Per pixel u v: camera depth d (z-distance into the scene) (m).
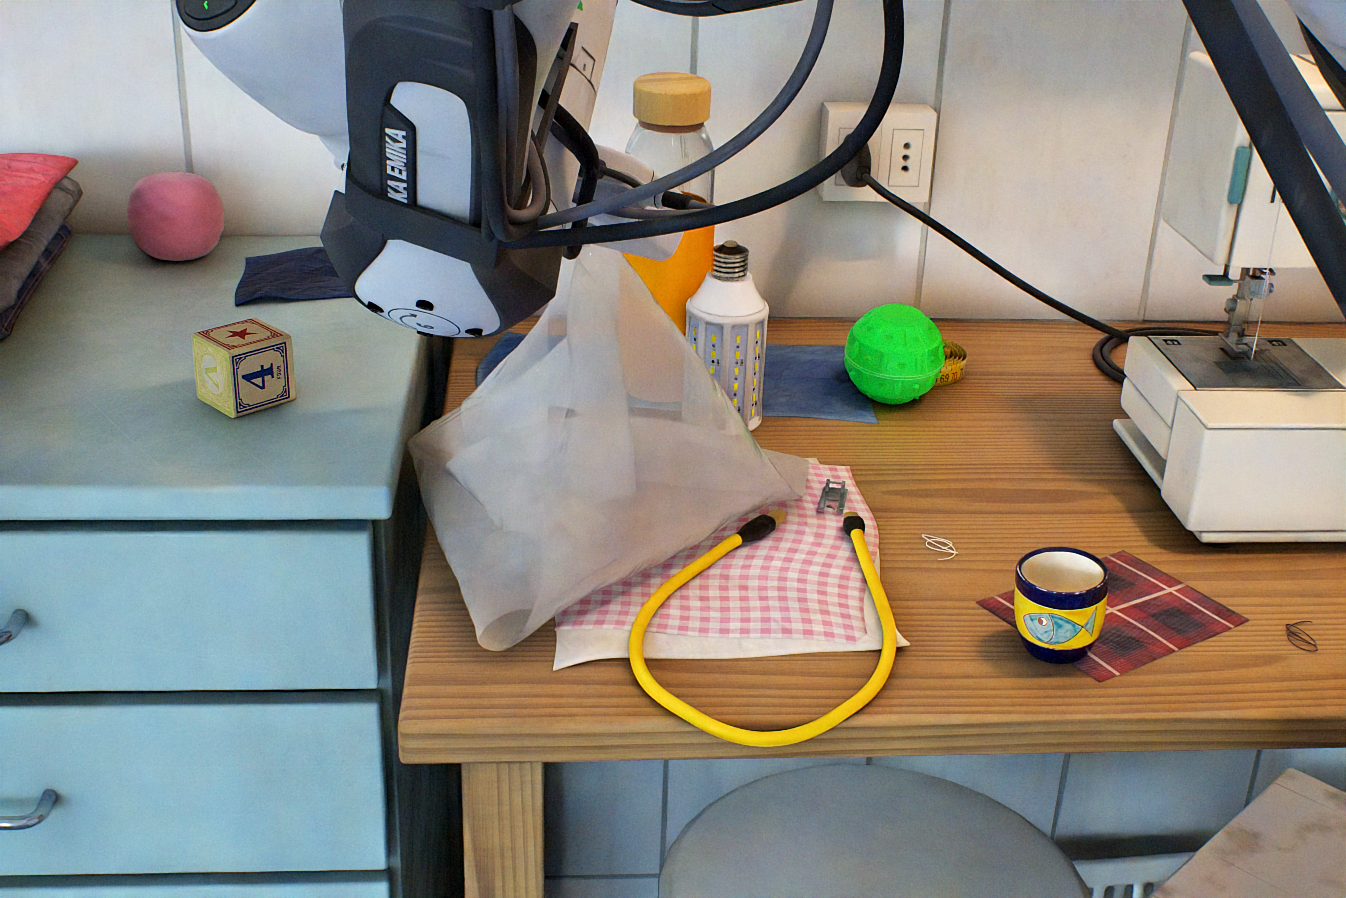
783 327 1.366
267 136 1.290
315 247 1.280
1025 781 1.629
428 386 1.317
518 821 0.897
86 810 1.004
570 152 0.667
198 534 0.928
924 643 0.914
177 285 1.200
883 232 1.366
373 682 0.980
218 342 0.981
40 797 0.997
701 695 0.858
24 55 1.248
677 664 0.884
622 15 1.271
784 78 1.303
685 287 1.165
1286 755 1.641
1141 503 1.087
